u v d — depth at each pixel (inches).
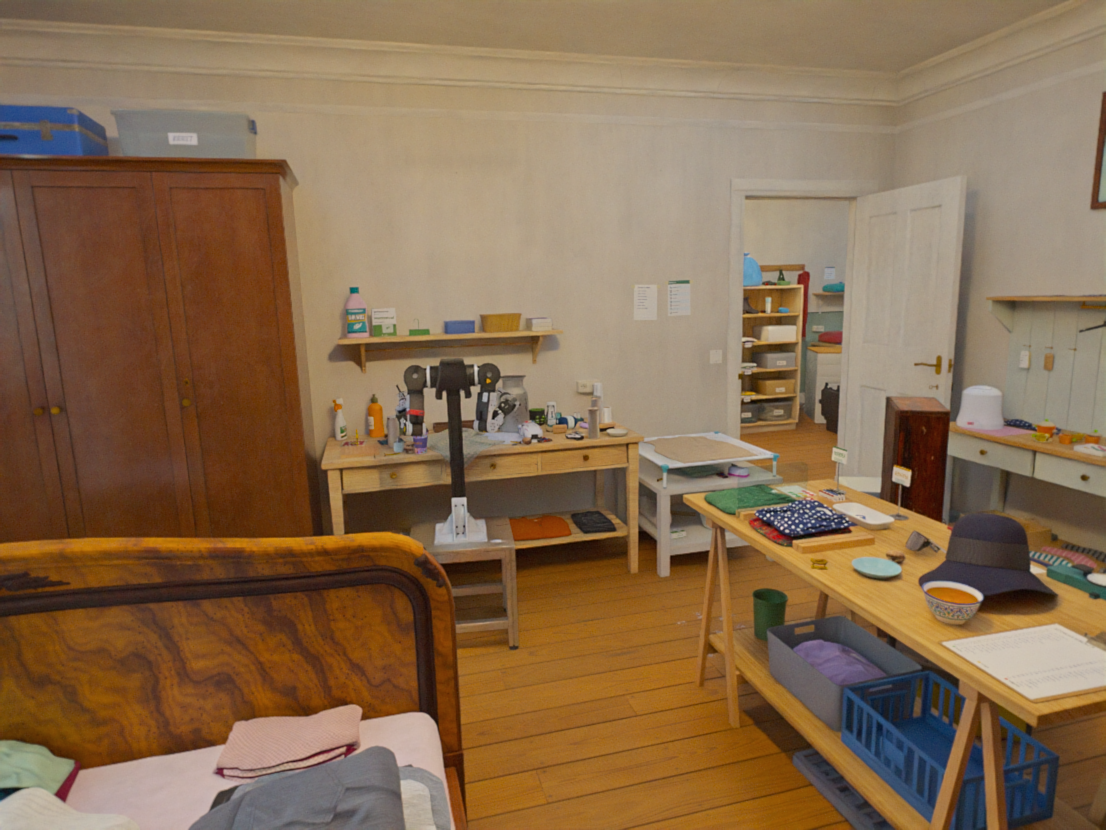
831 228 336.59
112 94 128.86
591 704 100.50
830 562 74.25
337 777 43.26
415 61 139.22
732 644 94.17
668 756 88.87
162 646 54.52
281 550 55.47
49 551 51.18
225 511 124.07
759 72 156.02
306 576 56.34
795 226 331.41
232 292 118.46
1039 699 48.92
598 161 154.44
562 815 79.40
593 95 151.75
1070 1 123.29
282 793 42.46
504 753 90.36
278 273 119.55
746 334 288.05
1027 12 128.42
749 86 159.11
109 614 53.12
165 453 119.92
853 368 177.92
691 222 162.50
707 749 90.00
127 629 53.64
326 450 135.65
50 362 112.91
